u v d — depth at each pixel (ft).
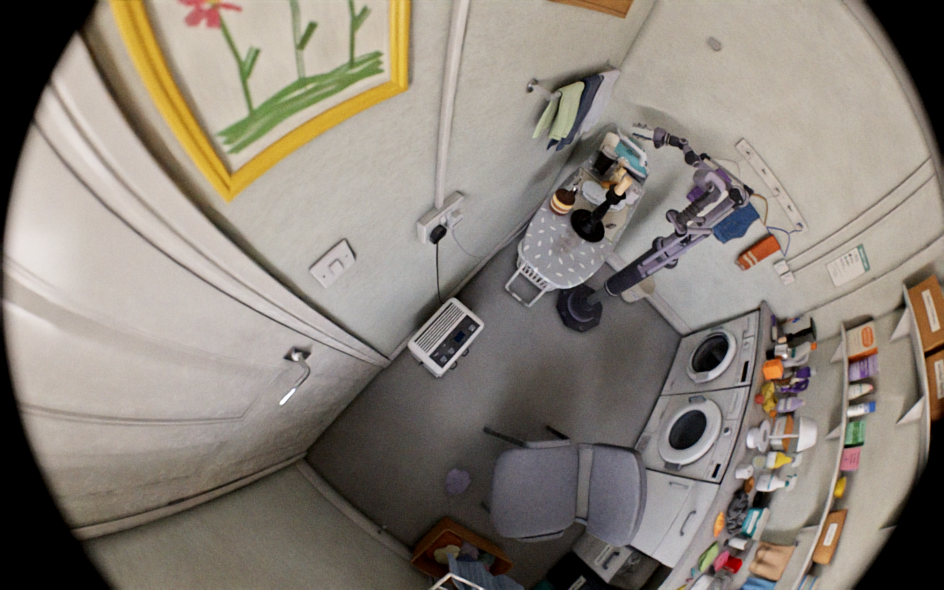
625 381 5.688
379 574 2.359
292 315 1.392
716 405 3.623
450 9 0.756
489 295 5.897
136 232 0.348
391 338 3.982
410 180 1.627
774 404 2.673
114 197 0.213
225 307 0.911
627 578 2.811
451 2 0.722
